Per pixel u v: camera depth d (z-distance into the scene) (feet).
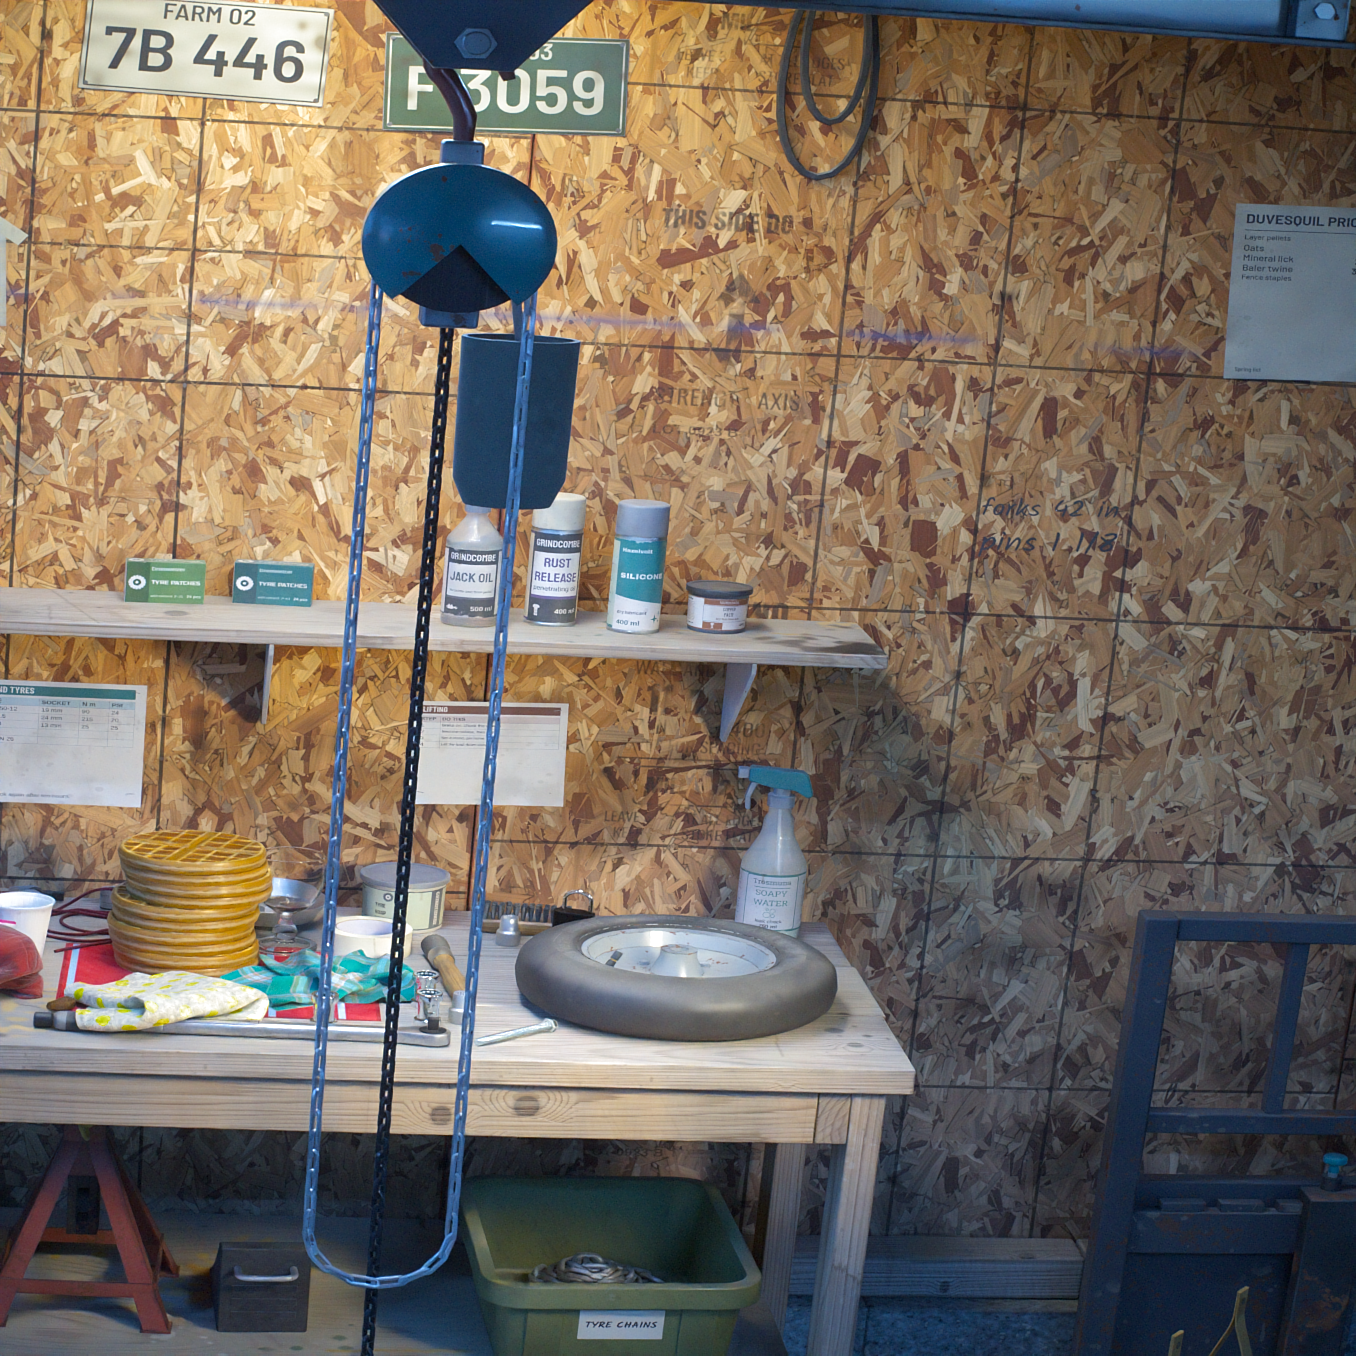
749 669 14.407
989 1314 15.616
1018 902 15.492
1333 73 14.618
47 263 14.266
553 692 14.997
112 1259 14.757
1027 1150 15.832
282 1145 15.437
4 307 14.283
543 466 9.164
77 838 14.950
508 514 8.920
